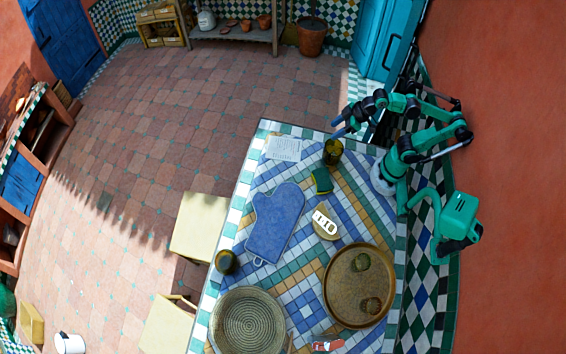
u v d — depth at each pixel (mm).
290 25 2341
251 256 700
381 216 751
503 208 294
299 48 2510
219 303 579
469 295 334
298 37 2315
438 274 498
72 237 1395
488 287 276
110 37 2737
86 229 1448
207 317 600
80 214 1512
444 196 572
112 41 2818
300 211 752
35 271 1135
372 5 1698
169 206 1577
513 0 191
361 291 628
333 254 697
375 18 1698
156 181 1682
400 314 576
